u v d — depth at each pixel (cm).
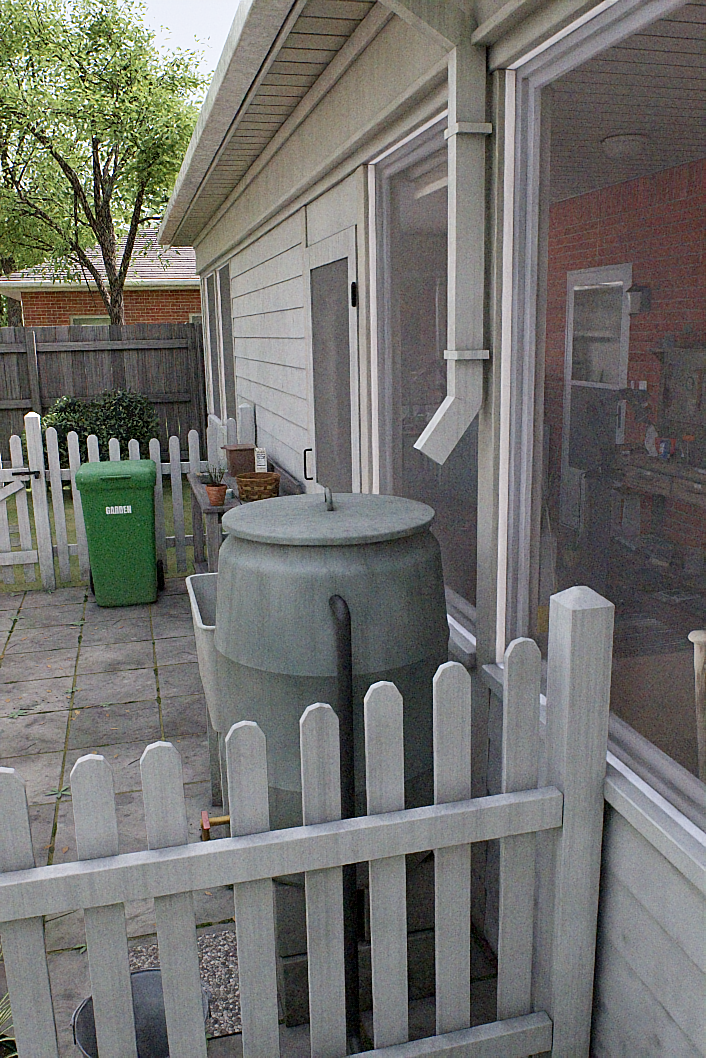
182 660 452.4
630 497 159.8
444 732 157.4
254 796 150.5
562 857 166.1
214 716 253.1
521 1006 176.0
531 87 184.1
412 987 217.8
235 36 272.5
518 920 171.0
